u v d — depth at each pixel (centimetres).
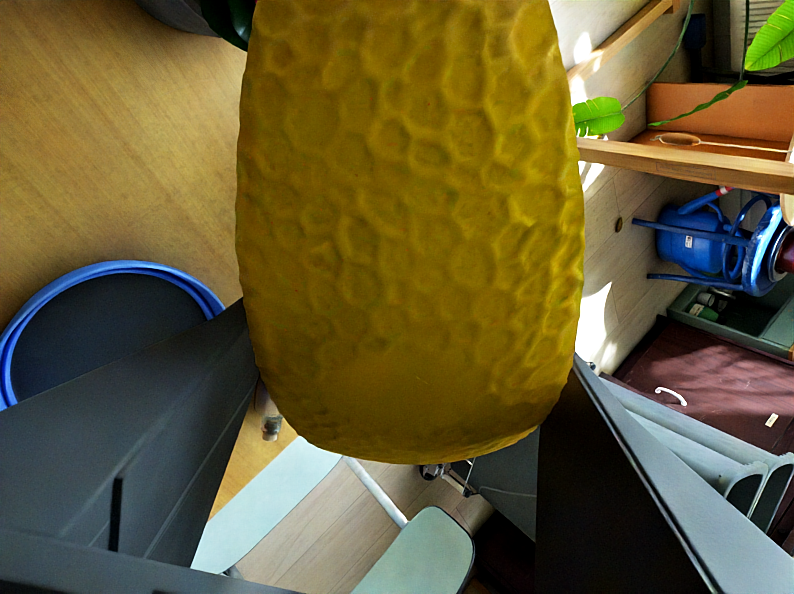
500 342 9.8
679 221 237.3
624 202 224.2
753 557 7.6
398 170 8.4
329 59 8.2
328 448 13.9
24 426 6.8
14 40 35.4
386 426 11.4
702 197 226.6
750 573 7.3
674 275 245.3
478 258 8.9
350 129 8.3
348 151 8.4
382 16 8.1
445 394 10.5
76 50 37.5
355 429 11.8
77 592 5.1
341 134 8.4
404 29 8.0
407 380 10.3
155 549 8.4
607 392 11.1
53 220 39.8
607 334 249.6
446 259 8.9
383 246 8.8
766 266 213.1
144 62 40.1
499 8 8.1
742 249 227.1
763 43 124.5
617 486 9.3
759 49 125.4
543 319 9.7
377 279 9.1
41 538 5.5
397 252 8.8
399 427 11.4
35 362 41.7
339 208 8.7
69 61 37.4
